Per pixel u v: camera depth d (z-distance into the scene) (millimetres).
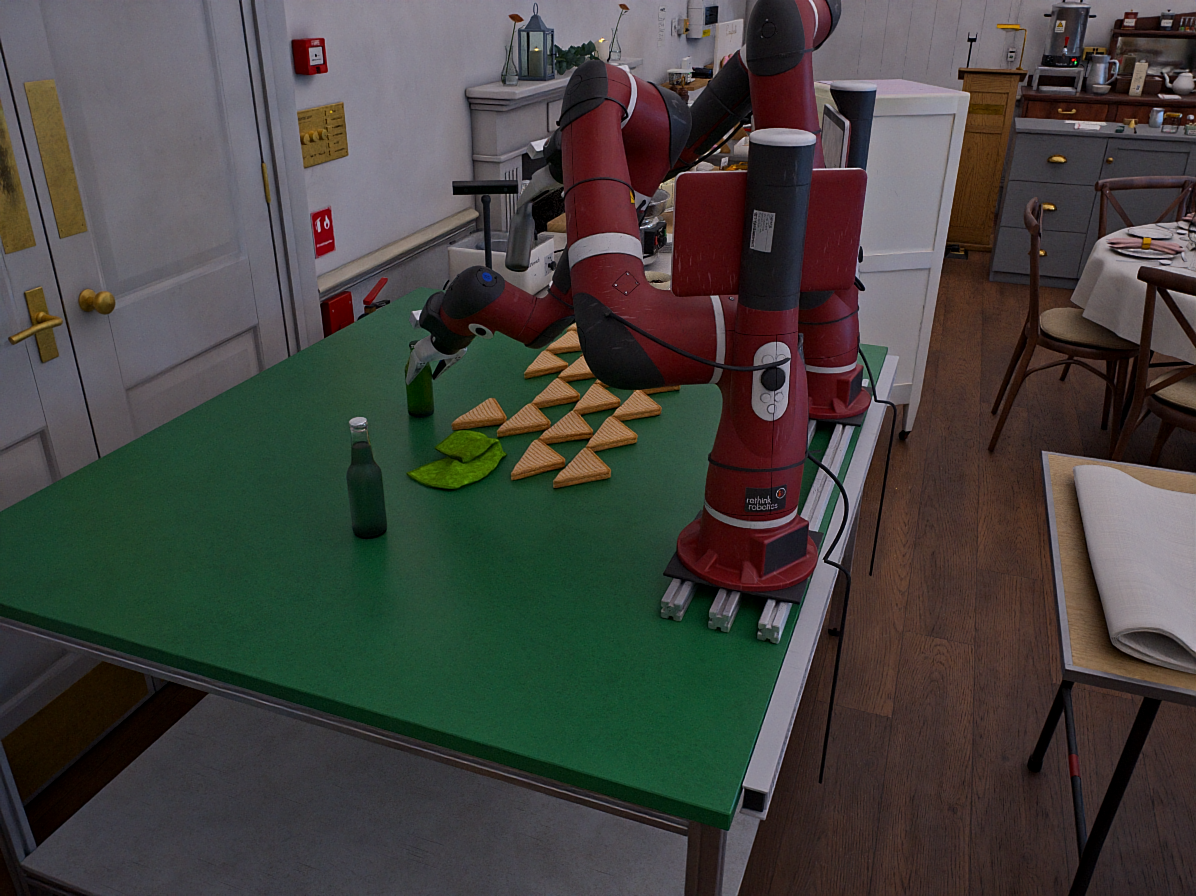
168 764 1962
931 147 3340
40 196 1947
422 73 3223
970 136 6225
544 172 1990
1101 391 4332
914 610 2845
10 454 1988
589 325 1352
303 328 2801
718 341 1342
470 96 3512
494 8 3627
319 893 1693
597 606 1416
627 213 1393
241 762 1968
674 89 4646
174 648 1322
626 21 4999
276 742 2019
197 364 2456
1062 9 6521
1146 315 2936
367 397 2091
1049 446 3829
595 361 1354
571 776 1136
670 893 1698
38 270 1971
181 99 2264
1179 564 1654
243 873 1729
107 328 2157
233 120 2430
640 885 1713
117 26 2064
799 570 1421
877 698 2502
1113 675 1411
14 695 2091
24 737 2117
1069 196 5491
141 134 2169
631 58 4689
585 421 1948
